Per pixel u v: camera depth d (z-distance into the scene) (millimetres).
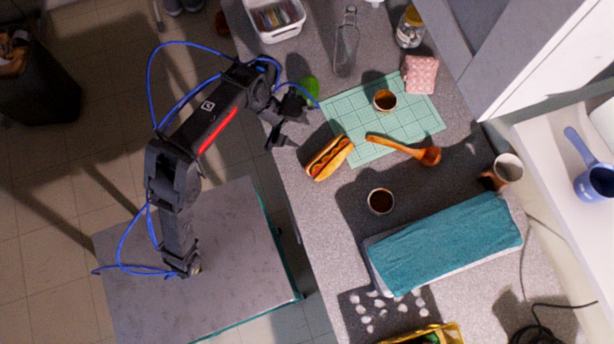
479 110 585
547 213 1009
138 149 2112
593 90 754
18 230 1979
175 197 701
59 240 1964
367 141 1141
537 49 434
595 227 555
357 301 1011
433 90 1194
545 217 1022
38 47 1804
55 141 2127
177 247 851
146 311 990
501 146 1112
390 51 1236
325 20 1272
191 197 724
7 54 1743
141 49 2302
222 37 2325
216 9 2386
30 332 1831
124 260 1028
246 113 2174
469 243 935
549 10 399
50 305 1869
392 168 1119
